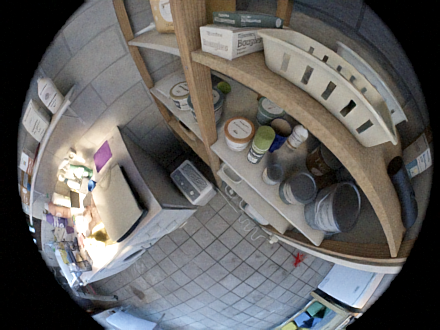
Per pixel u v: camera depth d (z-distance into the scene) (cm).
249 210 99.1
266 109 43.8
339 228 21.7
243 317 68.6
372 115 5.9
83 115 39.0
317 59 7.0
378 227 14.1
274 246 112.2
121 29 24.0
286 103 12.1
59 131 26.7
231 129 41.3
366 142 8.2
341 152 9.9
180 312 69.6
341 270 67.9
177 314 66.8
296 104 11.2
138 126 80.9
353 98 7.0
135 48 38.2
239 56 14.4
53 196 24.2
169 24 20.0
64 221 30.6
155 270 96.7
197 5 9.2
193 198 87.4
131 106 65.6
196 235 118.3
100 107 46.9
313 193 32.0
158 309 66.3
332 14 9.5
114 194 41.3
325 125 10.2
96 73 32.2
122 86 51.2
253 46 14.2
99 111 47.8
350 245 19.2
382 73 9.8
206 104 29.9
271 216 70.6
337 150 10.2
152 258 103.2
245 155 47.0
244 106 56.4
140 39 27.7
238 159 46.4
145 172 62.4
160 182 76.2
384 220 6.0
